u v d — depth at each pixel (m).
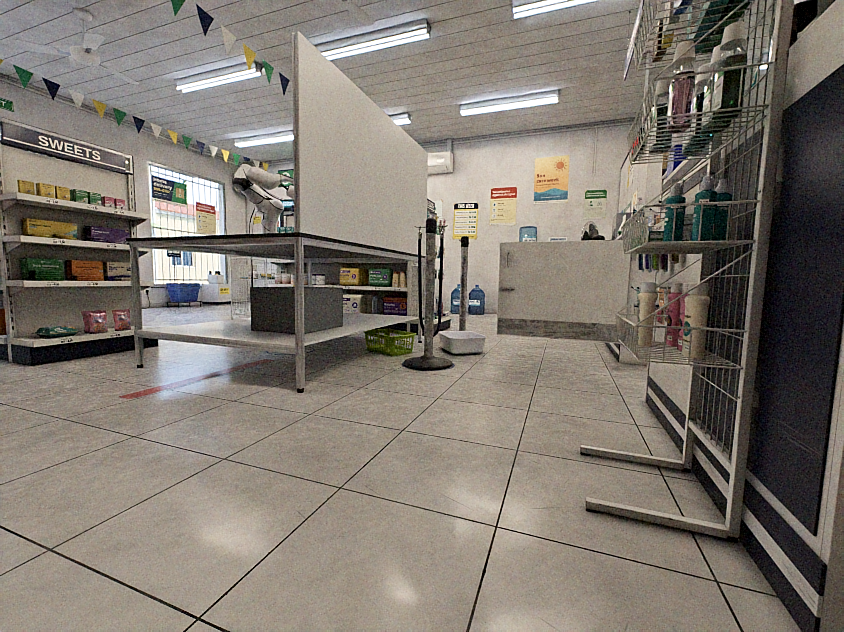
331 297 2.358
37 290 2.361
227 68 4.195
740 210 0.883
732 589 0.673
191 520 0.835
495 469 1.087
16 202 2.226
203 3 3.226
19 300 2.285
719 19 0.877
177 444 1.209
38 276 2.246
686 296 0.868
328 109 1.831
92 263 2.558
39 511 0.857
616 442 1.287
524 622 0.600
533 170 5.824
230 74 4.241
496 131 5.863
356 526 0.825
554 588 0.668
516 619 0.605
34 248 2.338
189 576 0.679
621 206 5.180
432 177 6.409
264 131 6.038
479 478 1.035
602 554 0.754
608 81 4.351
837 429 0.548
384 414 1.512
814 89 0.635
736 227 0.854
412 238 2.901
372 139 2.247
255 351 2.740
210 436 1.274
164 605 0.619
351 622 0.594
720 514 0.893
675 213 0.787
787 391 0.665
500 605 0.631
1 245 2.198
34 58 4.102
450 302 6.473
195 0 3.193
